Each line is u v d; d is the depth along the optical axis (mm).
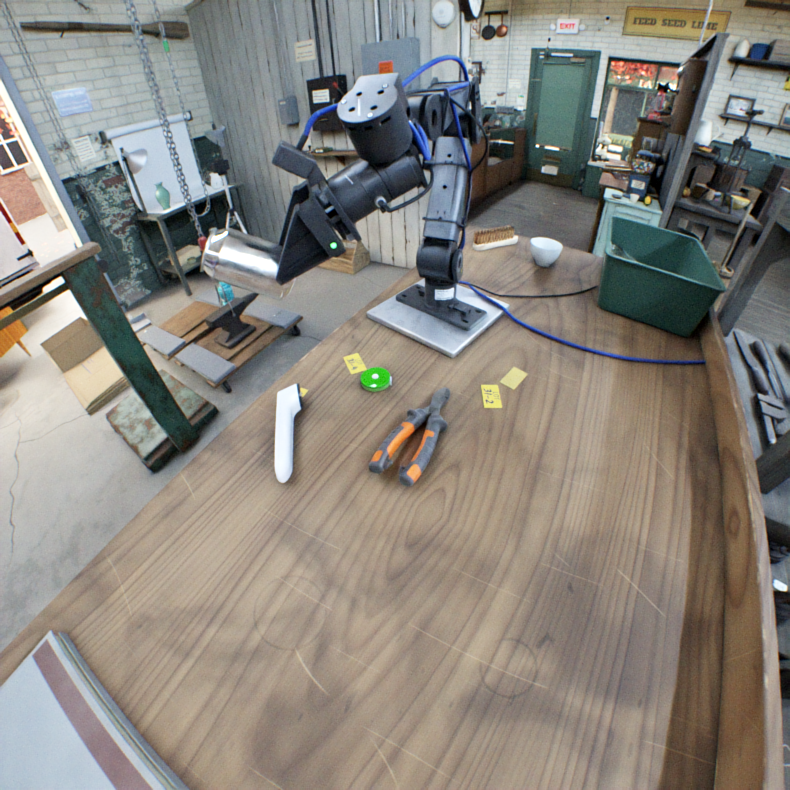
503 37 4016
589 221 3777
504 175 4614
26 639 277
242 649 299
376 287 2573
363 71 1743
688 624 278
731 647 242
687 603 294
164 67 2096
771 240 577
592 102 4033
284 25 1805
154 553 373
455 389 563
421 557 374
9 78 1311
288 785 211
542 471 444
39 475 1430
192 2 1908
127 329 1091
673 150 1979
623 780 194
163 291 2894
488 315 689
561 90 4149
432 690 271
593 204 4411
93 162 2013
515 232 3389
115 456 1528
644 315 668
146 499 1352
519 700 256
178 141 2496
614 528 374
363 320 719
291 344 2116
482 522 400
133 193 2372
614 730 223
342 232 385
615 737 219
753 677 200
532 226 3545
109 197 2236
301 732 244
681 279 568
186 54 2179
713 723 209
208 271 366
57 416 1758
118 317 1045
